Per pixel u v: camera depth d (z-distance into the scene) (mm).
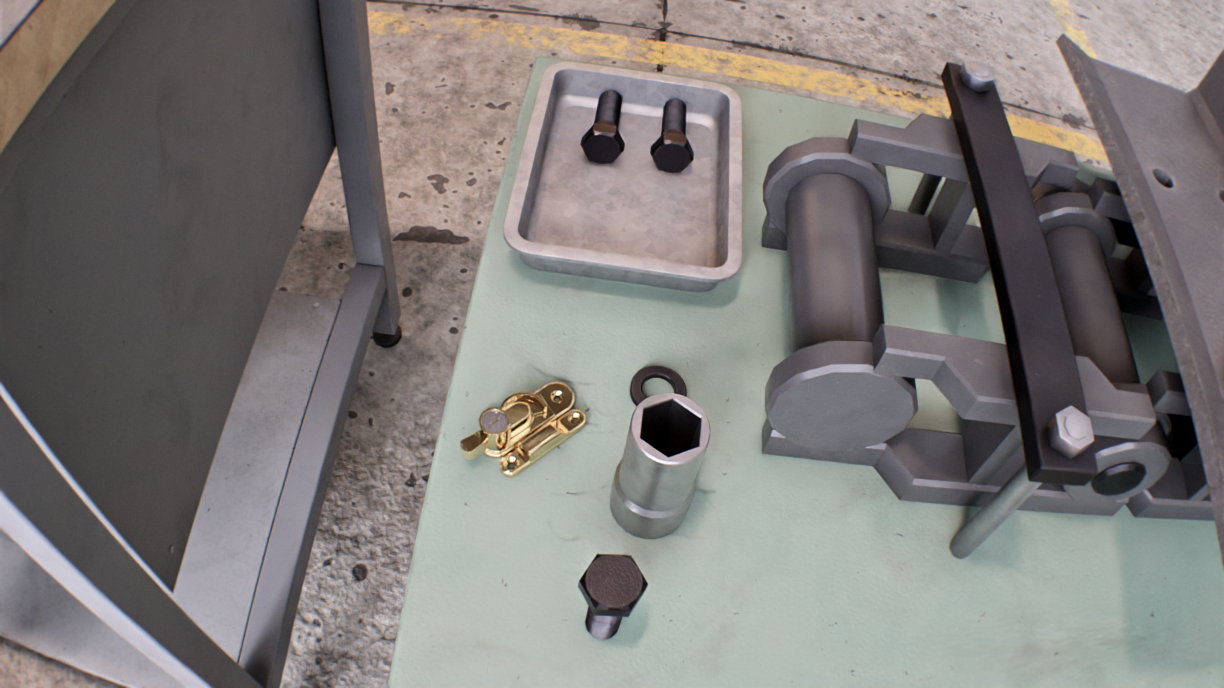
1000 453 499
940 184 739
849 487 554
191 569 837
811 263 553
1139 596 519
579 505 529
